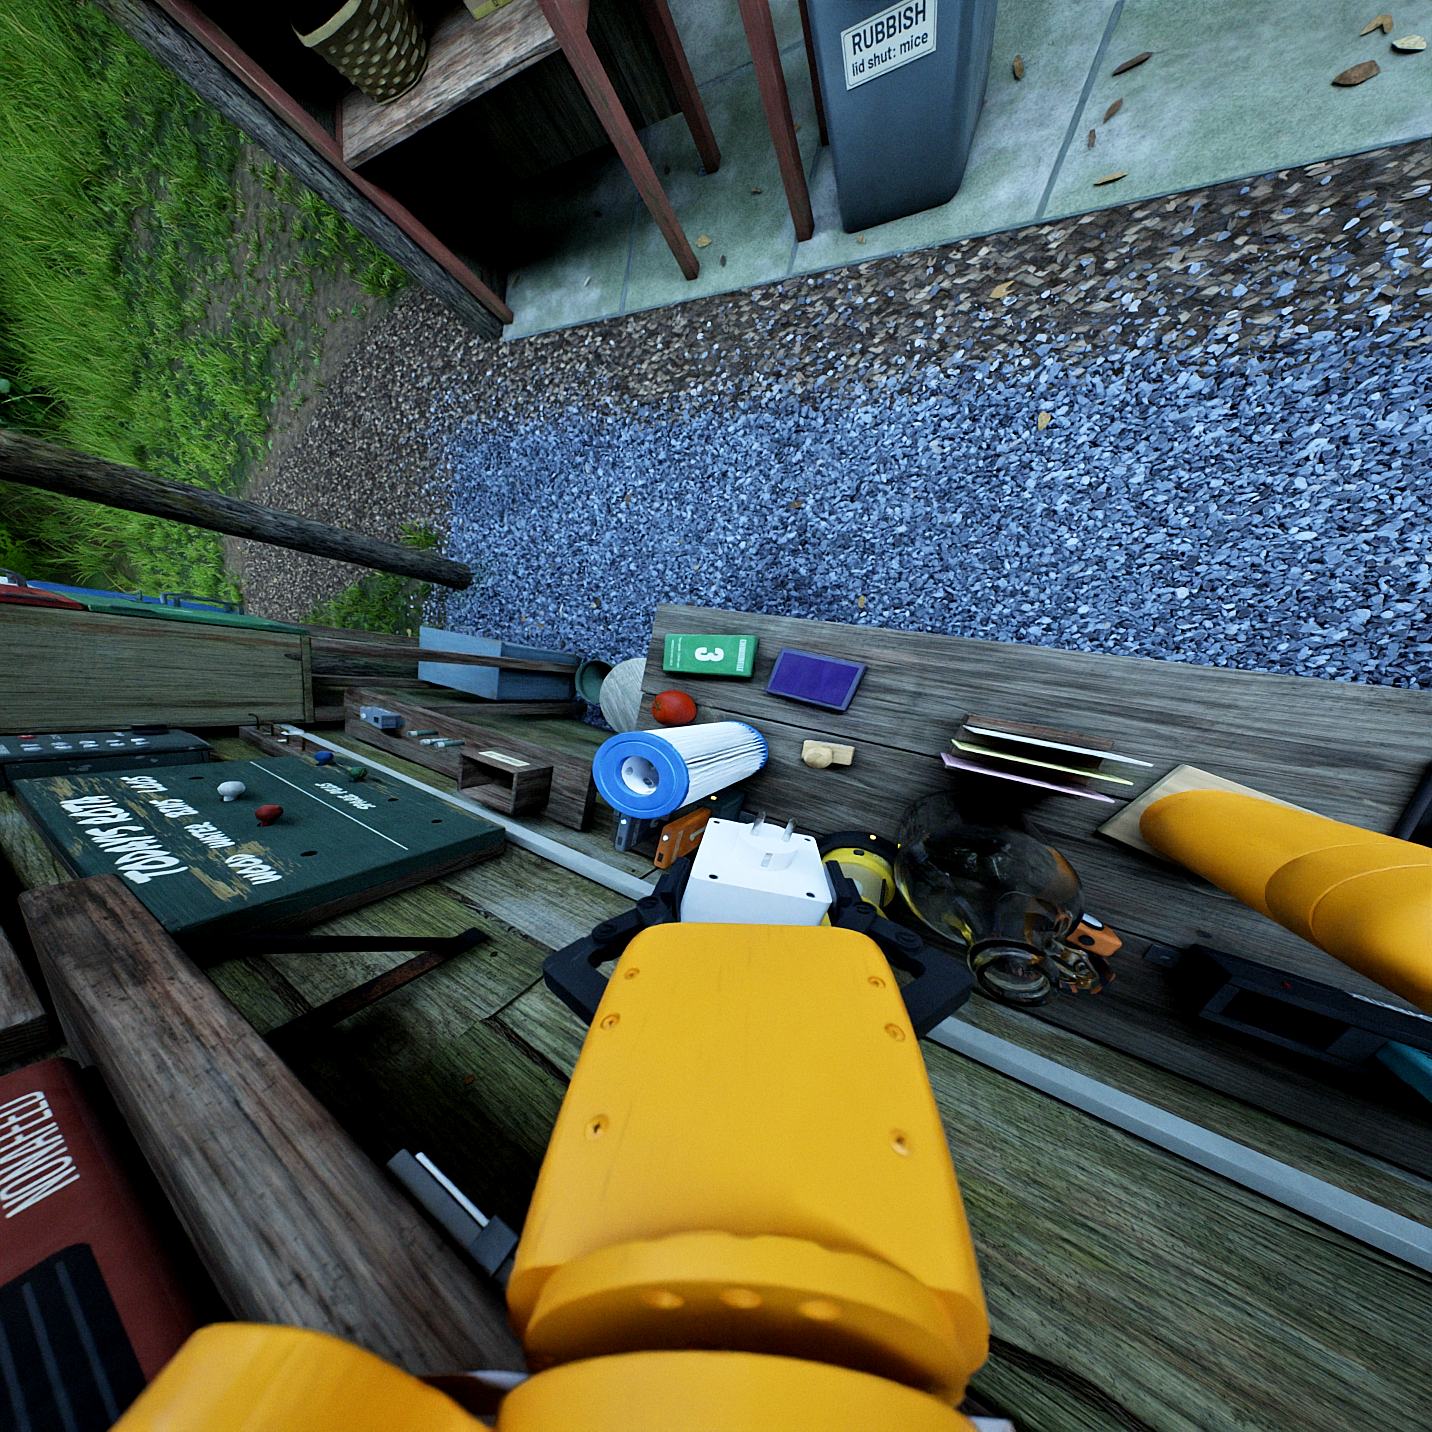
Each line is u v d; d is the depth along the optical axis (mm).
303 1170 120
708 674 516
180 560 3252
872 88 785
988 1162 298
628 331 1343
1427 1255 264
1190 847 294
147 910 202
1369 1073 300
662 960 135
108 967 169
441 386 1743
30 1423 100
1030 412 965
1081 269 883
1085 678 368
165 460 3068
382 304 1805
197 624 740
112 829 407
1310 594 828
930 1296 62
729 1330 60
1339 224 737
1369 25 685
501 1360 95
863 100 802
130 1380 107
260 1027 298
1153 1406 204
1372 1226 274
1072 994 417
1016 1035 424
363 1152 127
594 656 1650
